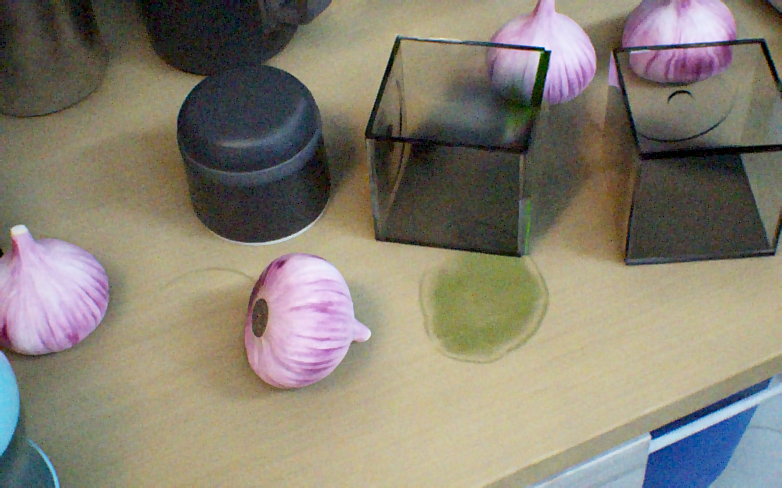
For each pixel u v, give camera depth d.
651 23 0.682
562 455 0.549
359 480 0.542
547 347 0.584
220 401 0.575
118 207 0.665
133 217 0.659
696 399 0.568
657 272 0.611
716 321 0.588
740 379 0.574
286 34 0.734
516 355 0.582
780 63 0.710
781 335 0.580
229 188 0.608
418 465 0.545
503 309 0.600
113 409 0.575
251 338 0.567
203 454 0.556
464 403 0.566
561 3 0.760
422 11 0.763
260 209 0.618
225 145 0.594
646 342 0.582
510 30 0.682
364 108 0.706
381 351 0.589
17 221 0.662
